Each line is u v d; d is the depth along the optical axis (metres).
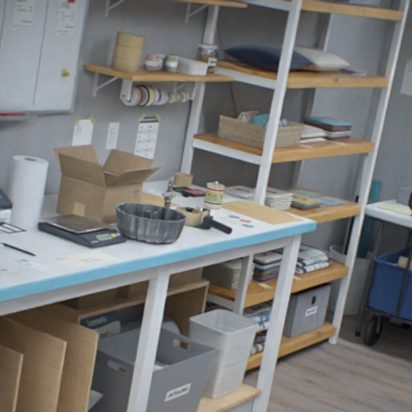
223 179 5.871
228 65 5.283
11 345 4.099
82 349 4.167
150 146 5.244
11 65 4.311
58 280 3.639
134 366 4.466
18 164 4.087
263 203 5.678
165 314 5.450
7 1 4.201
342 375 5.990
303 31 6.143
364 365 6.205
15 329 4.080
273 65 5.255
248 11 5.627
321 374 5.949
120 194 4.410
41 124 4.571
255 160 5.276
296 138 5.630
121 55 4.648
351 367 6.137
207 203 4.973
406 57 6.943
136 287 4.880
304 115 6.417
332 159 6.871
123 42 4.639
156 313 4.283
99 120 4.877
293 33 5.106
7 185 4.502
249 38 5.705
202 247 4.328
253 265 5.645
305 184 6.663
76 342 4.177
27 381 4.079
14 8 4.239
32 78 4.429
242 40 5.655
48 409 4.044
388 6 6.934
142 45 4.673
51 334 4.233
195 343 4.861
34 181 4.101
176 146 5.425
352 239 6.327
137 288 4.890
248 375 5.750
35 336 4.036
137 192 4.513
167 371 4.520
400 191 6.736
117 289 4.857
